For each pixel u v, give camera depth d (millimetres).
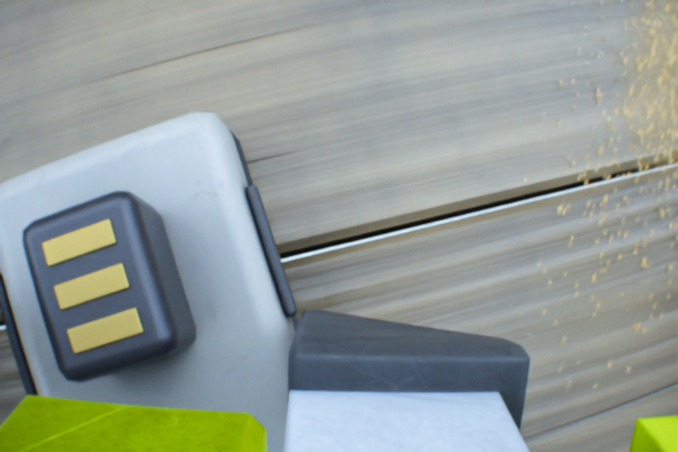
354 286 165
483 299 167
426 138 169
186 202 131
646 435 66
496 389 76
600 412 167
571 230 170
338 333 90
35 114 163
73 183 130
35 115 163
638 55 175
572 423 166
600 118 173
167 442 52
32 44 165
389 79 170
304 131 167
